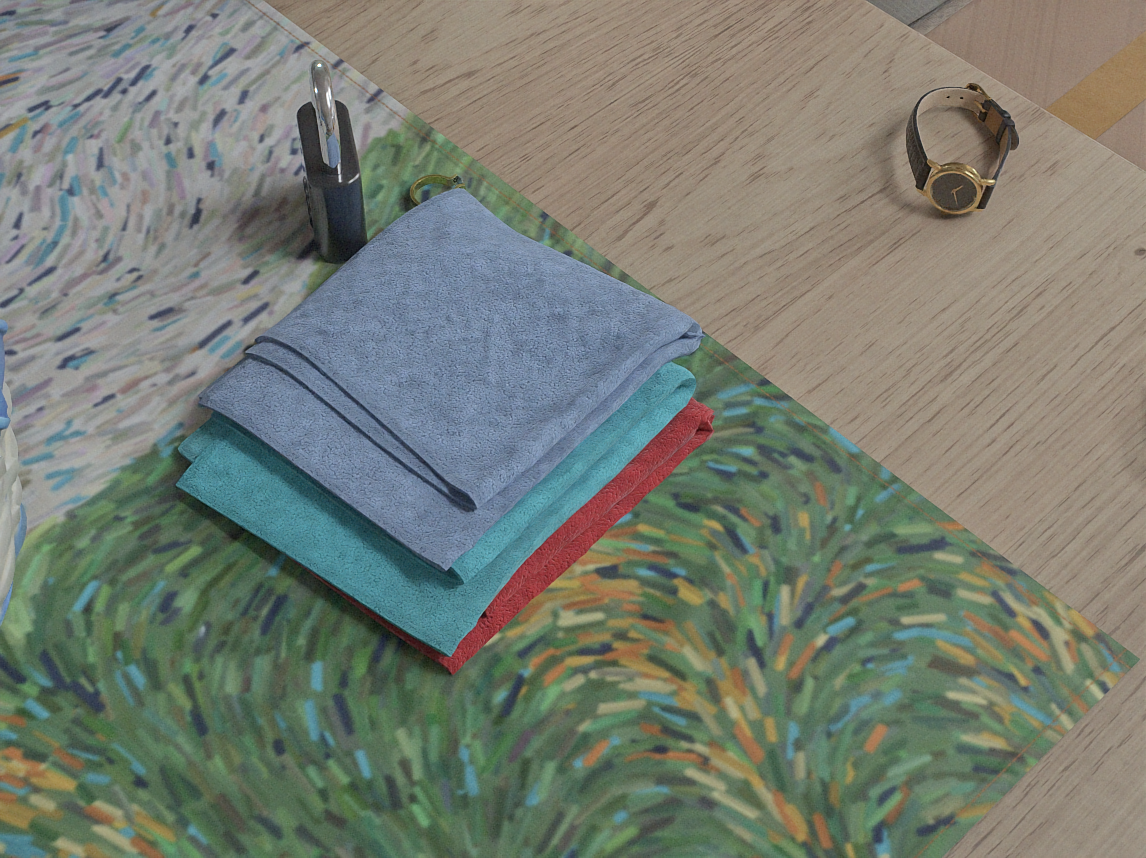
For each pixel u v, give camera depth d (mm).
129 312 777
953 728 660
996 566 703
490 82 870
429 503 692
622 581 697
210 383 754
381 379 724
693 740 655
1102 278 798
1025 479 730
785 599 693
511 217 814
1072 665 677
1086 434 744
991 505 722
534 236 807
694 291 790
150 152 837
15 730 654
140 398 748
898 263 801
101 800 638
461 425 710
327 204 768
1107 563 706
